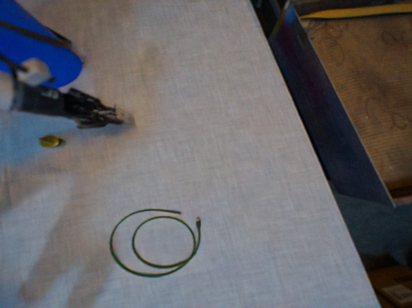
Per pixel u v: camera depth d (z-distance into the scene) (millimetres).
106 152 425
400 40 446
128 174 416
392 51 441
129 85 455
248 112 441
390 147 399
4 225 397
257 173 415
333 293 371
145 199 406
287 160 420
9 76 203
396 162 393
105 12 493
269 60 465
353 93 422
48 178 415
